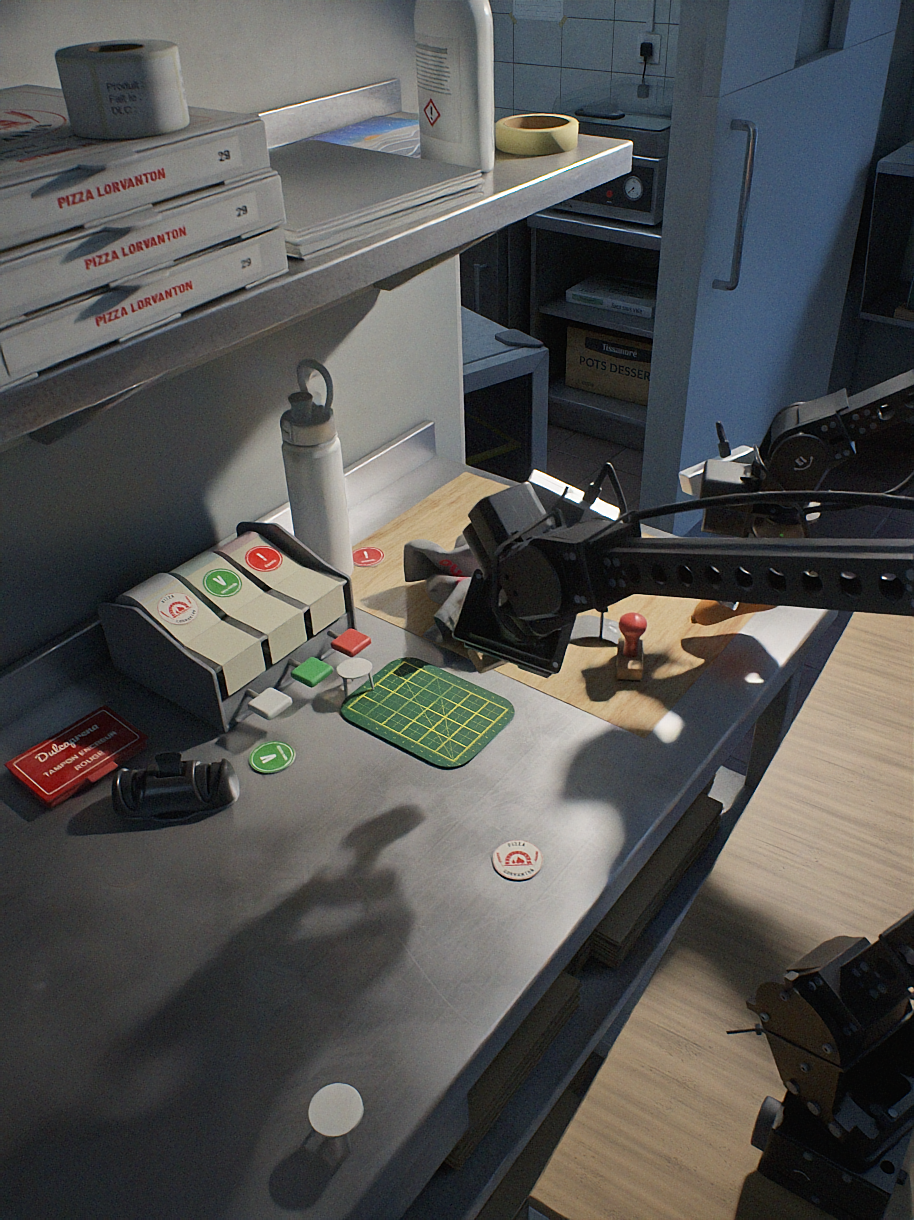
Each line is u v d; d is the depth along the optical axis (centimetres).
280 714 120.2
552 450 362.6
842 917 98.0
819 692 123.8
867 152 275.7
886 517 321.1
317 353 142.9
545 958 92.9
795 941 96.0
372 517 155.1
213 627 119.3
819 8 233.8
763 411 279.7
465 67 103.5
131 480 124.8
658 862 138.2
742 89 205.9
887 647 130.3
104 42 76.4
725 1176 79.4
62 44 100.3
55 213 68.1
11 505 113.0
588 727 116.9
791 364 284.8
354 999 90.1
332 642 125.1
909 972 63.9
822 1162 74.0
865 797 110.1
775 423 108.1
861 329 344.2
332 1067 85.1
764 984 73.9
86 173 68.9
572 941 95.9
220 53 114.6
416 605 136.6
